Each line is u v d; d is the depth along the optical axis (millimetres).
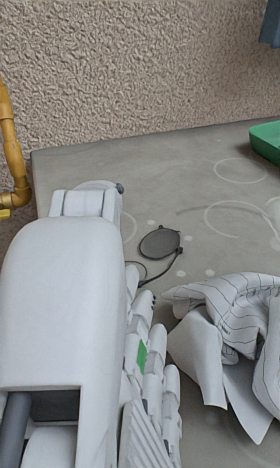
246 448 195
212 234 343
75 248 53
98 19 431
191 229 350
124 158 474
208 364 186
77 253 53
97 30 438
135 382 130
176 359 228
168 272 303
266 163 457
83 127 507
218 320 214
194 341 201
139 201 391
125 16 439
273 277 222
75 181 427
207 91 533
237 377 218
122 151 490
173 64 493
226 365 224
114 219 74
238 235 342
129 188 413
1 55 422
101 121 510
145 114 524
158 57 481
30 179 529
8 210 463
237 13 478
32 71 443
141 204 386
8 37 414
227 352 220
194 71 508
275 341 190
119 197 91
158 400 149
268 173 437
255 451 193
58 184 422
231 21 482
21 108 465
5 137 442
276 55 533
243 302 228
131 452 72
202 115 555
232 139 517
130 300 169
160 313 269
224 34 490
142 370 143
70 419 56
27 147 499
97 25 435
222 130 544
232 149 491
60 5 411
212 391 179
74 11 419
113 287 52
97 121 508
